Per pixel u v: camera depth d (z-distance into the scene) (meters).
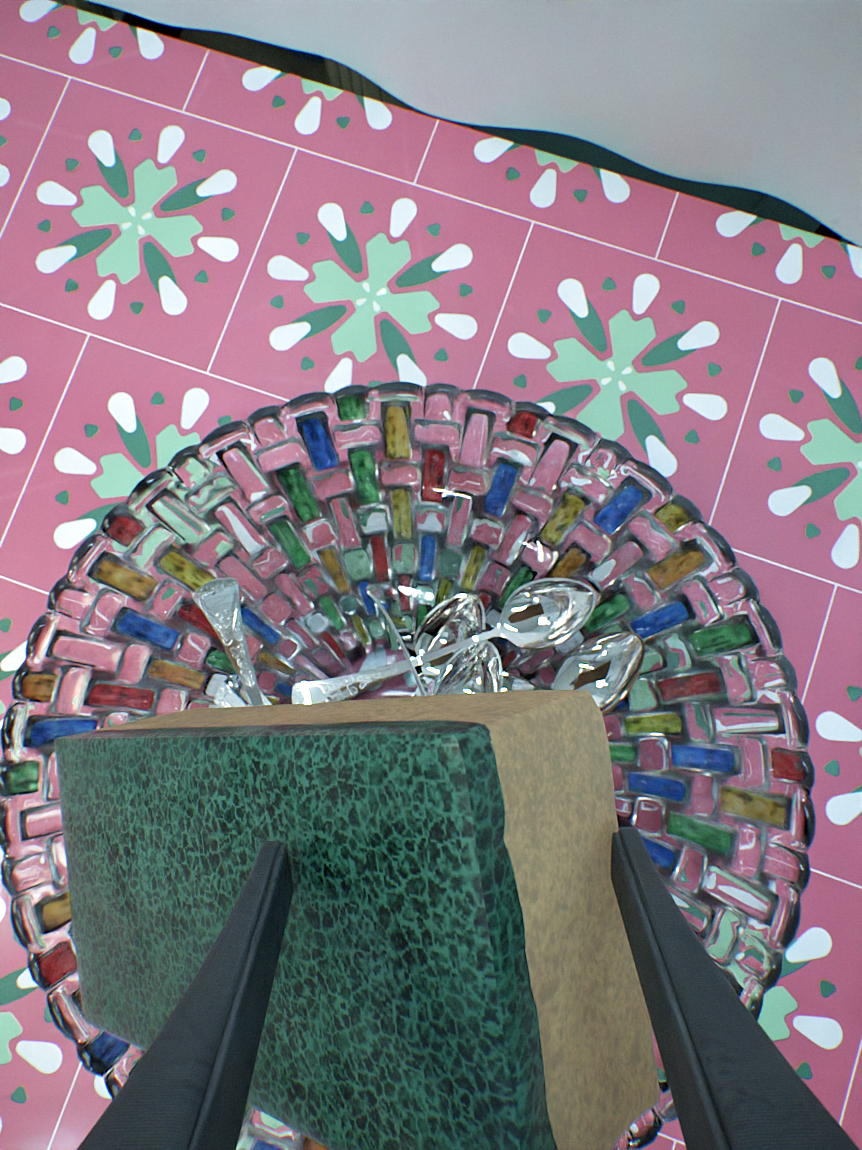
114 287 0.390
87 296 0.390
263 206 0.393
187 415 0.380
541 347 0.380
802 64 0.310
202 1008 0.105
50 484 0.378
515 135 0.894
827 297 0.379
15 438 0.381
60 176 0.399
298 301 0.386
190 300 0.388
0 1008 0.347
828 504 0.366
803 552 0.364
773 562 0.364
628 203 0.388
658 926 0.114
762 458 0.370
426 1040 0.123
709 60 0.318
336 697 0.340
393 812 0.126
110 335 0.387
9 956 0.350
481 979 0.116
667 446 0.372
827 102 0.325
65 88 0.405
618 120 0.371
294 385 0.381
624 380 0.377
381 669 0.338
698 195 0.882
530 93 0.371
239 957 0.114
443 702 0.163
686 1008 0.101
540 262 0.386
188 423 0.380
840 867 0.345
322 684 0.341
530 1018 0.118
